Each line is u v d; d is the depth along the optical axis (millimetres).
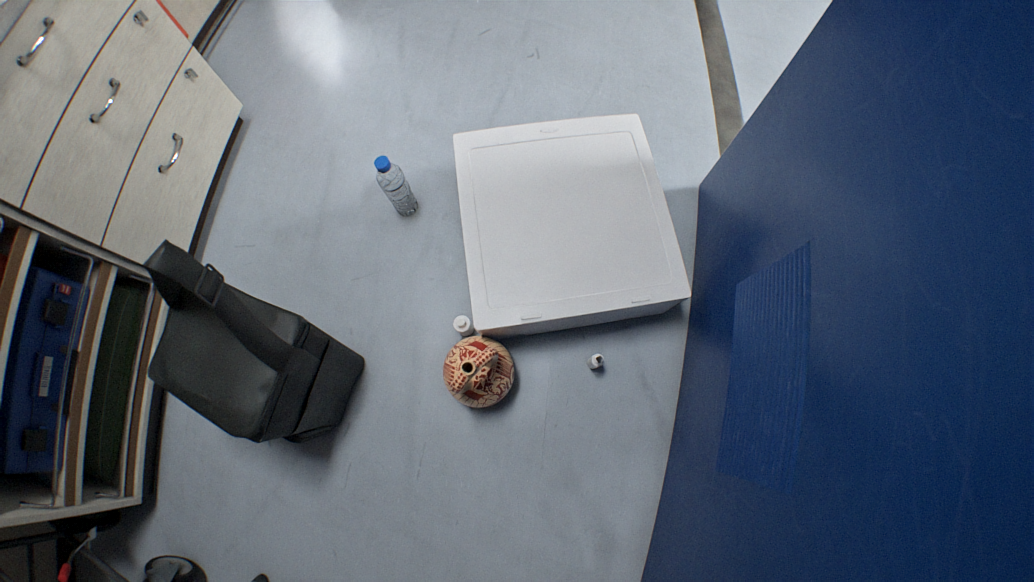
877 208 363
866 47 377
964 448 205
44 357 556
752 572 434
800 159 543
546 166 884
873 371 336
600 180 875
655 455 885
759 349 587
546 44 1192
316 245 1019
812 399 430
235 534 823
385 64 1178
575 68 1164
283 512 845
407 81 1156
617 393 923
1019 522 138
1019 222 183
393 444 894
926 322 276
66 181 530
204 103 890
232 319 540
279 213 1046
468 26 1218
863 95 390
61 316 595
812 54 510
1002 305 195
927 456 240
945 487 212
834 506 336
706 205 963
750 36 1227
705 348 813
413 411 914
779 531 413
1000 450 172
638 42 1199
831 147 461
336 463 880
